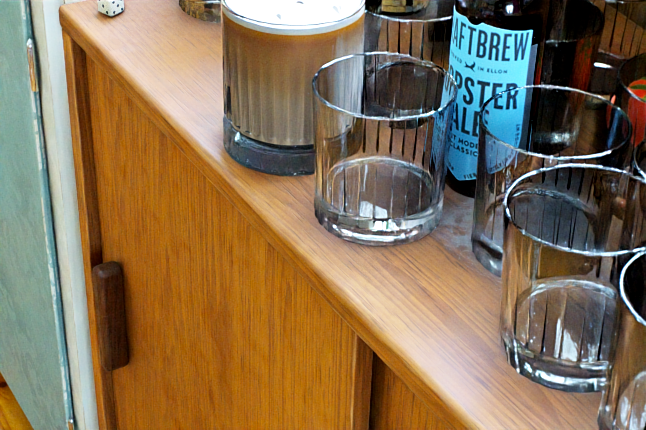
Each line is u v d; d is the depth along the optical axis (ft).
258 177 2.704
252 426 3.078
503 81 2.489
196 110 2.942
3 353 5.193
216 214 2.925
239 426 3.157
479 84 2.503
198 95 3.002
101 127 3.488
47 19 3.641
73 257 4.087
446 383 2.166
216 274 3.023
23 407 5.127
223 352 3.119
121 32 3.276
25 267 4.473
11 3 3.762
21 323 4.760
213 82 3.059
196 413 3.418
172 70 3.106
